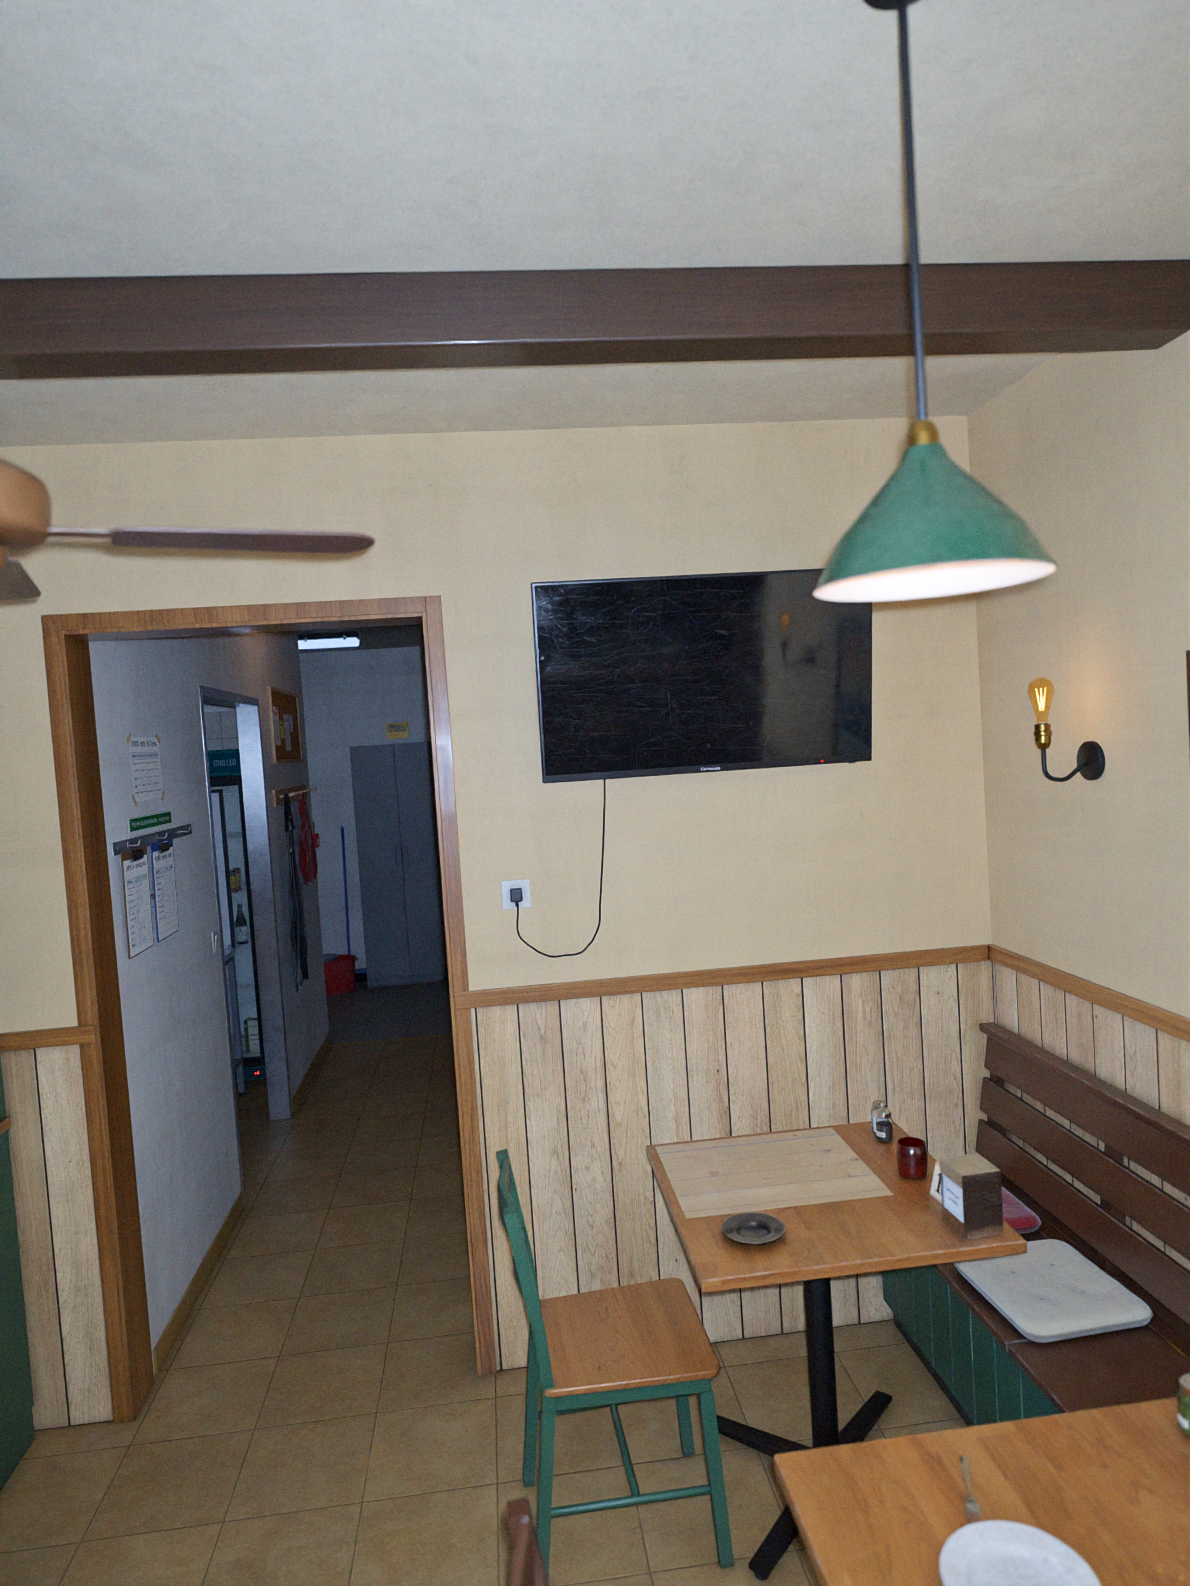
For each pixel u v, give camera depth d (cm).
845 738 288.6
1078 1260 246.7
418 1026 676.7
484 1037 290.6
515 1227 212.3
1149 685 225.7
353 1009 734.3
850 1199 232.0
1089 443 241.2
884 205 174.6
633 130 148.5
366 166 153.1
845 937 301.0
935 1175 231.5
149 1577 227.9
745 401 272.7
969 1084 307.1
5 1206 271.2
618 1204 296.9
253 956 568.8
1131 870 236.7
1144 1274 228.3
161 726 354.0
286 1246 380.0
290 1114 517.4
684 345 195.6
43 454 271.3
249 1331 324.5
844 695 286.2
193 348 183.2
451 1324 320.9
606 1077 295.1
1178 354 209.4
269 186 156.7
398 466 281.4
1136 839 234.1
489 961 289.8
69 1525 245.3
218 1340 320.5
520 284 188.9
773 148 155.4
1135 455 225.0
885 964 300.8
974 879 304.6
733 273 193.1
